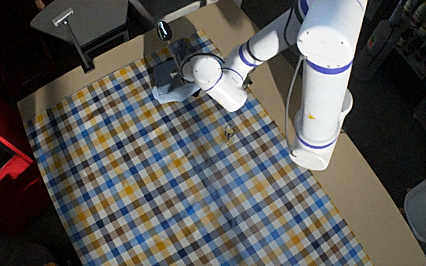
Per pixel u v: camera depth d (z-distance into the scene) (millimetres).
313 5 708
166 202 1343
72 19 1879
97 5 1922
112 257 1247
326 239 1287
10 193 1637
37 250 1623
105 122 1478
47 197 2015
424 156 2352
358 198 1356
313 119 992
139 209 1329
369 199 1354
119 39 2727
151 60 1611
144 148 1433
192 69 1112
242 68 1221
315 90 863
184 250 1268
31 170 1673
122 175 1383
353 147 1450
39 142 1432
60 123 1472
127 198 1345
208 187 1371
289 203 1348
